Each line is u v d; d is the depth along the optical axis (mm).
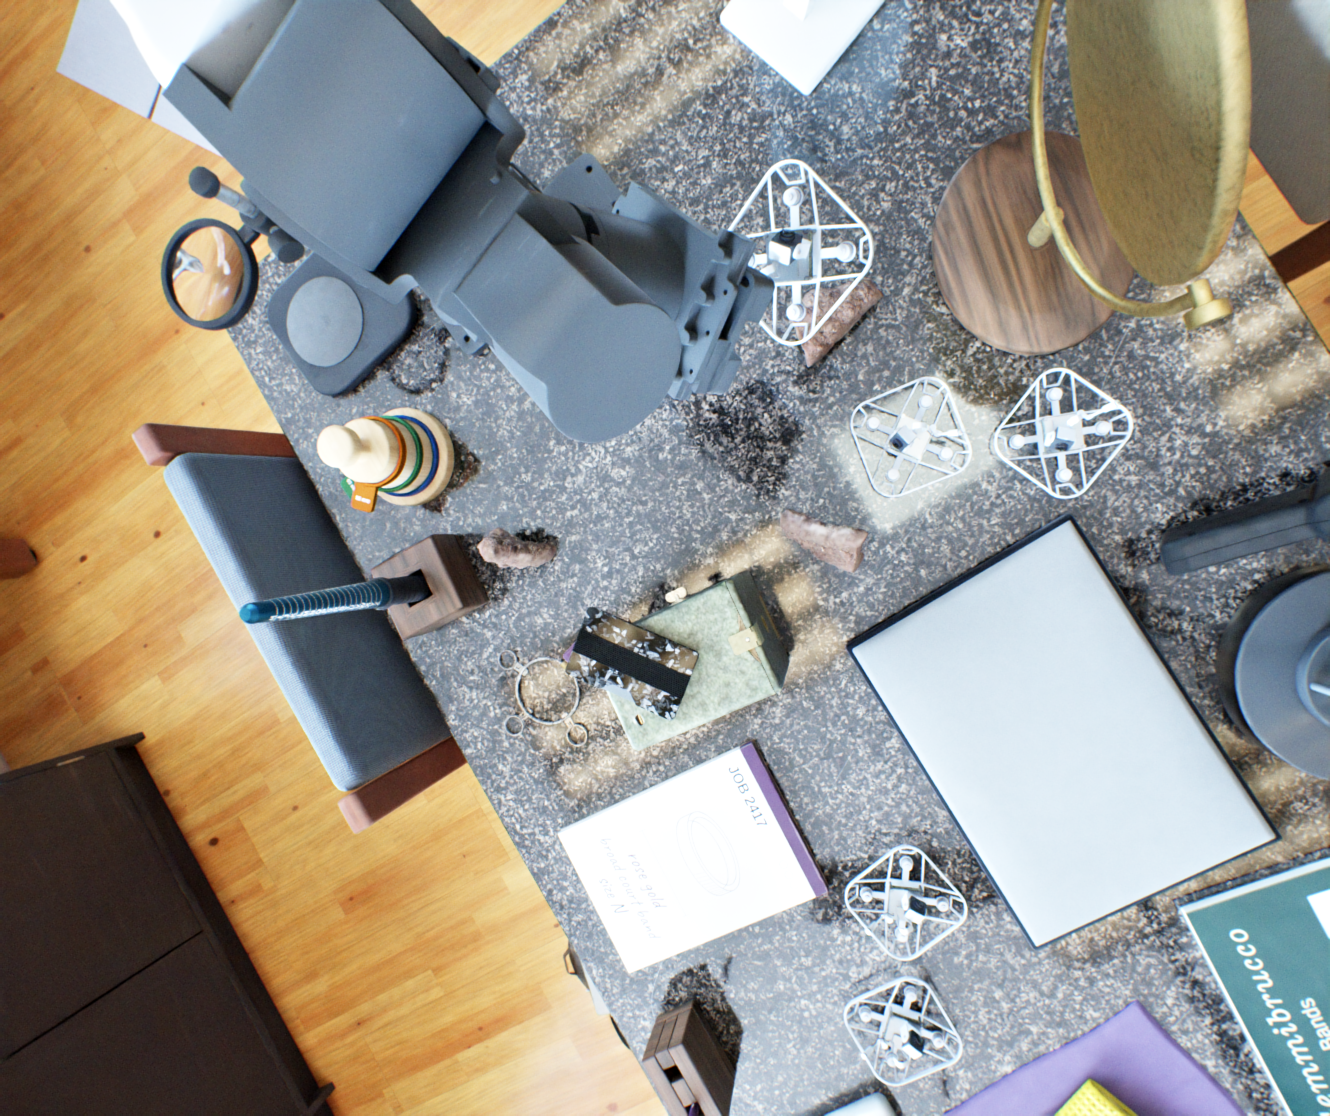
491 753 715
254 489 716
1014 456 598
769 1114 683
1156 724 576
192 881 1684
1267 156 690
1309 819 573
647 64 636
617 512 671
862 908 651
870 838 645
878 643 616
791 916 665
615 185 639
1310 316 1184
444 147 242
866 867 647
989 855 610
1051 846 599
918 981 631
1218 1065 600
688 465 654
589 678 559
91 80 1610
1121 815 586
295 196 227
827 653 641
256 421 1600
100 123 1626
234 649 1655
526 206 248
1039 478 595
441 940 1600
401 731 716
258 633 663
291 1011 1696
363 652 728
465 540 704
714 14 621
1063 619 585
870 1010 651
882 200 605
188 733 1699
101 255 1651
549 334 236
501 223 248
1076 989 618
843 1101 667
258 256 1570
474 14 1433
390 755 689
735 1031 684
